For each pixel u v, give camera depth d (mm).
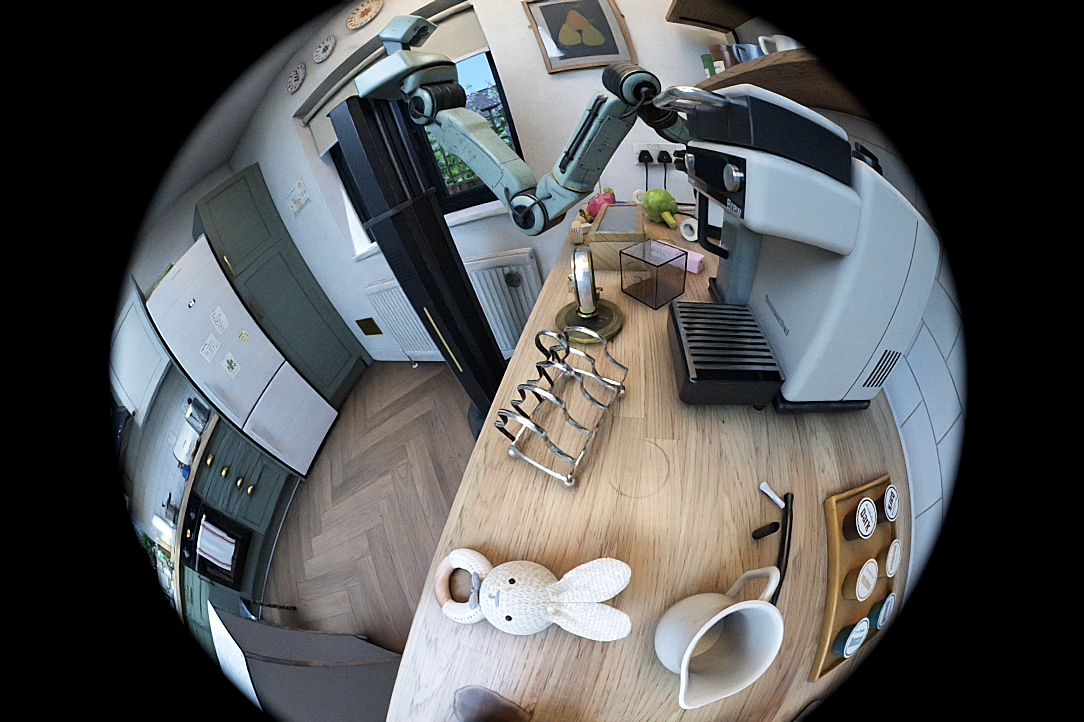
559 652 142
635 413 277
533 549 210
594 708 94
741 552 156
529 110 604
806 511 149
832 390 165
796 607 93
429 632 163
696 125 125
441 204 1148
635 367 317
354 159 375
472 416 1176
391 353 2010
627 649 132
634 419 273
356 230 1256
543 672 130
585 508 226
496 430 304
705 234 267
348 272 1405
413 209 554
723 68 178
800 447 190
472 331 895
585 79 466
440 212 686
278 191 864
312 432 1528
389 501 1245
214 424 752
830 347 134
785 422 214
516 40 347
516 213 476
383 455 1460
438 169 1014
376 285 1318
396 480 1326
